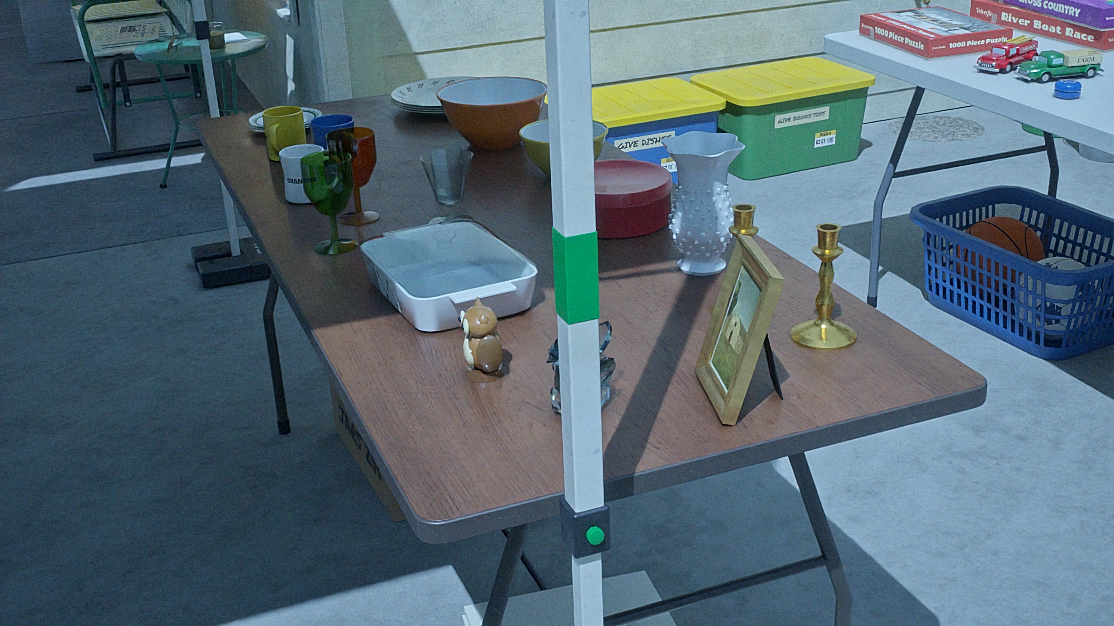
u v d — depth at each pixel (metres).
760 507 2.737
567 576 2.541
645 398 1.636
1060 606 2.394
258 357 3.506
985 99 2.913
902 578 2.491
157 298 3.911
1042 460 2.863
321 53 4.347
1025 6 3.395
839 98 4.700
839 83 4.659
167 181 4.965
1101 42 3.174
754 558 2.570
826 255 1.710
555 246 1.218
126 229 4.486
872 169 4.755
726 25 4.904
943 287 3.701
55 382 3.416
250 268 3.978
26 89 6.424
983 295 3.567
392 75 4.486
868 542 2.604
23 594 2.559
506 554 1.671
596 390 1.267
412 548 2.650
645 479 1.480
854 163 4.827
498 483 1.465
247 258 4.020
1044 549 2.559
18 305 3.905
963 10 5.284
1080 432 2.967
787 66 4.935
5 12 8.377
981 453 2.900
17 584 2.591
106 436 3.136
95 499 2.873
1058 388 3.163
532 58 4.657
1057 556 2.536
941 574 2.498
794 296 1.908
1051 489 2.755
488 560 2.601
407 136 2.756
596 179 2.197
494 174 2.494
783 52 5.035
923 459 2.887
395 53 4.457
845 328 1.770
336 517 2.767
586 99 1.147
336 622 2.437
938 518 2.672
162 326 3.720
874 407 1.591
